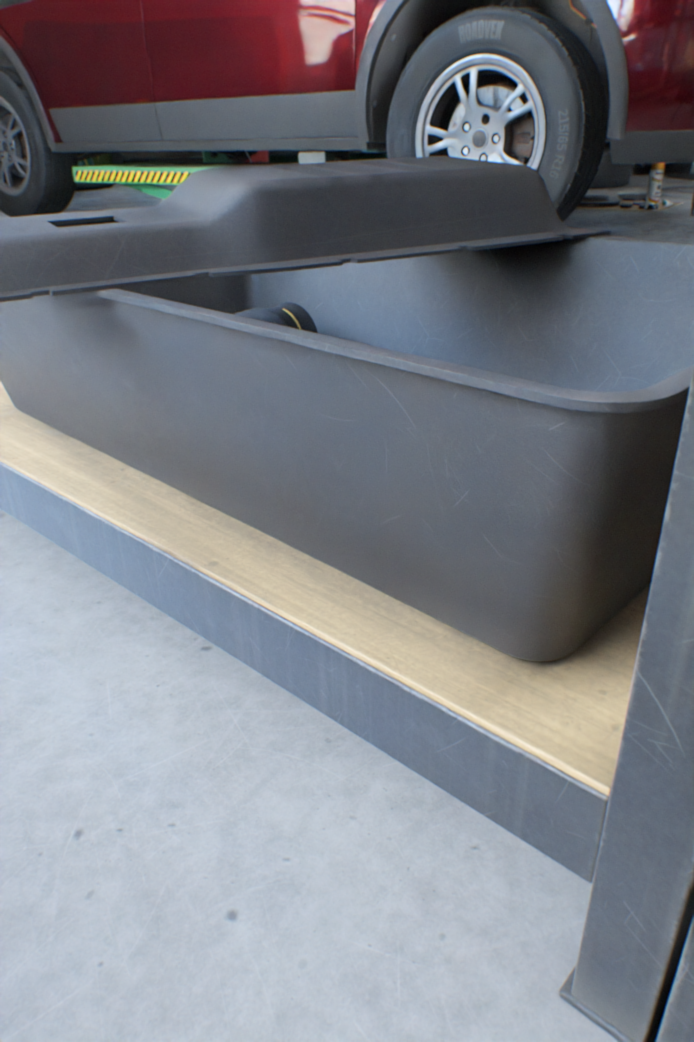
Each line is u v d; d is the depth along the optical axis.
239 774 0.543
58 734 0.584
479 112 2.260
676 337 0.648
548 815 0.362
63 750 0.568
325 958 0.421
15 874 0.474
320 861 0.477
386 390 0.366
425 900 0.451
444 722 0.390
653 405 0.283
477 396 0.326
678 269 0.638
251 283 1.010
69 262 0.509
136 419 0.596
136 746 0.570
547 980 0.407
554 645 0.396
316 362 0.393
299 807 0.515
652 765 0.306
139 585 0.583
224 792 0.528
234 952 0.425
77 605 0.743
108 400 0.615
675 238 2.950
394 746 0.428
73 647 0.682
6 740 0.579
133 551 0.569
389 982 0.408
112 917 0.446
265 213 0.562
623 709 0.378
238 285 1.002
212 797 0.525
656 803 0.312
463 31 2.173
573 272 0.703
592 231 0.698
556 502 0.328
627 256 0.666
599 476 0.313
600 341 0.695
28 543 0.859
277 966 0.417
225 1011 0.397
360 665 0.423
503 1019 0.390
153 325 0.495
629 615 0.450
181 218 0.565
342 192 0.589
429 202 0.627
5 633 0.704
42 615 0.729
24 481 0.669
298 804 0.517
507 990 0.403
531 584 0.368
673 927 0.330
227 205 0.558
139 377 0.551
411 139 2.403
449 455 0.359
